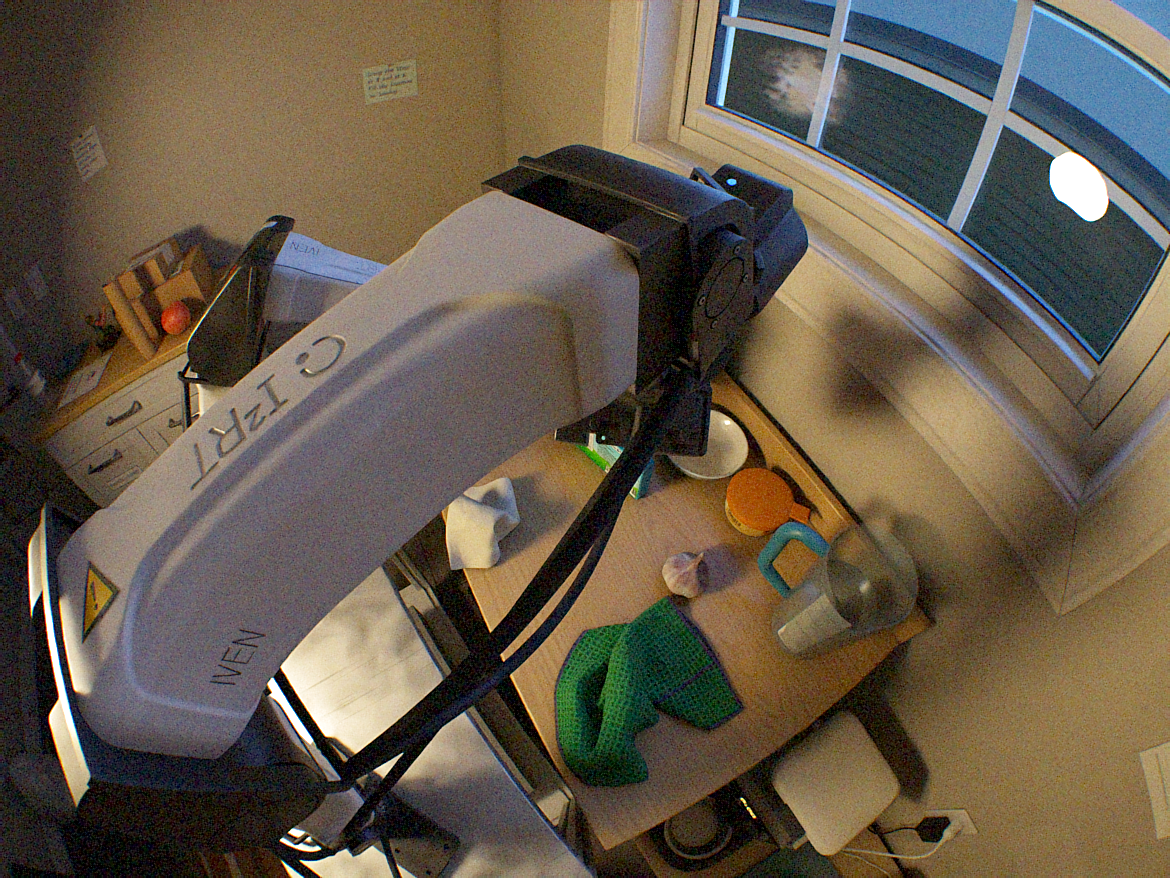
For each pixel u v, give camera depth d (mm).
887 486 500
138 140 579
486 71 1009
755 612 534
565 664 487
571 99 790
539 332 104
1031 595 328
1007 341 345
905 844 567
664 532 599
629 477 152
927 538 459
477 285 100
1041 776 292
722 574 565
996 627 377
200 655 72
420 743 184
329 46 736
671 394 158
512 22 840
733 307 155
